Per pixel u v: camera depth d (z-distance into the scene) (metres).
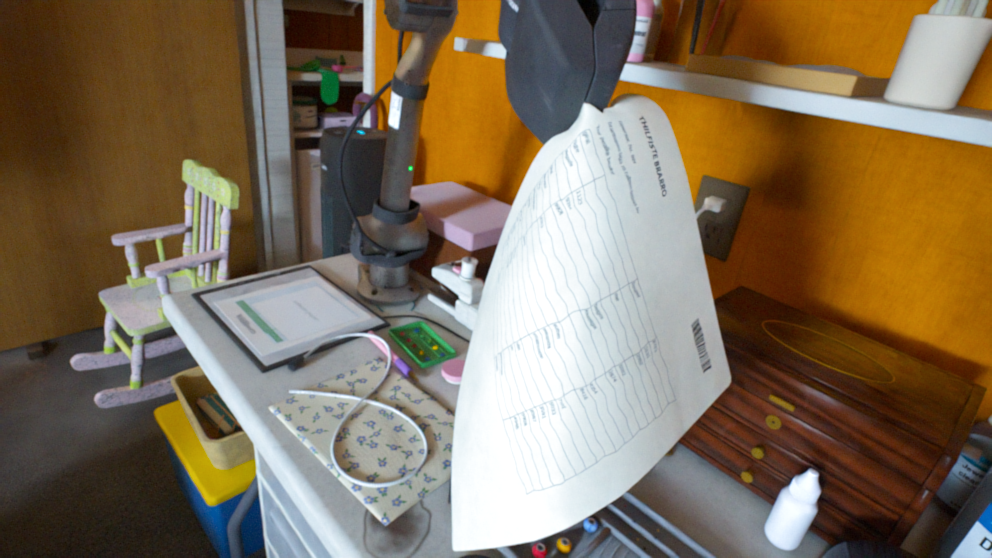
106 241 1.837
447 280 0.840
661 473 0.590
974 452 0.524
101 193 1.773
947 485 0.574
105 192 1.780
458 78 1.112
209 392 1.307
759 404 0.541
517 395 0.308
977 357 0.599
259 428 0.588
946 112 0.424
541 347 0.298
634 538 0.503
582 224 0.289
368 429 0.600
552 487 0.294
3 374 1.669
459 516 0.367
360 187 1.118
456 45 0.783
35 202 1.662
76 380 1.680
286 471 0.542
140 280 1.698
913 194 0.608
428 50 0.660
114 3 1.608
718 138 0.752
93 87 1.651
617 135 0.290
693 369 0.331
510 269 0.329
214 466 1.125
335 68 2.314
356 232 0.814
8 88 1.519
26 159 1.607
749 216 0.746
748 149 0.726
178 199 1.945
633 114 0.296
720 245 0.780
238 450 1.120
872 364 0.545
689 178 0.797
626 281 0.297
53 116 1.611
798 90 0.479
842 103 0.456
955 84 0.437
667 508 0.546
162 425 1.231
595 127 0.287
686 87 0.550
